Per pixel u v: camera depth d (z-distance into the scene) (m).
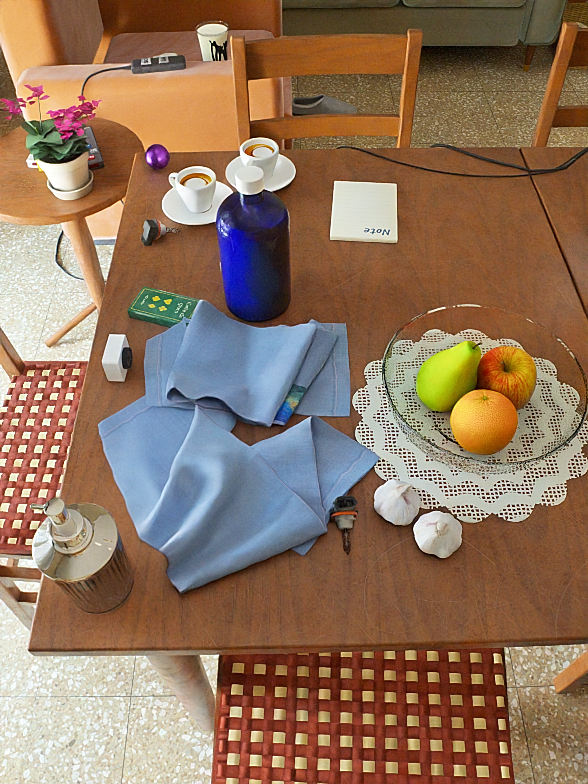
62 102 1.685
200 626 0.672
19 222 1.433
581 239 1.033
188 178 1.054
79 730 1.309
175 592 0.694
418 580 0.699
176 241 1.036
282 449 0.780
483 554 0.716
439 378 0.777
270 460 0.777
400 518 0.712
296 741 0.884
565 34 1.311
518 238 1.034
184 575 0.689
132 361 0.878
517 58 2.987
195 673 0.958
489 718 0.899
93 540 0.603
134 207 1.090
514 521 0.739
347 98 2.771
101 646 0.660
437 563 0.711
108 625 0.673
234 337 0.901
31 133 1.358
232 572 0.696
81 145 1.380
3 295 2.068
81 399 0.849
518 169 1.147
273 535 0.705
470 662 0.945
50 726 1.314
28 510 1.098
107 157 1.555
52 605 0.686
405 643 0.661
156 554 0.720
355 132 1.446
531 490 0.761
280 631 0.668
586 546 0.720
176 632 0.668
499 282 0.974
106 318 0.936
